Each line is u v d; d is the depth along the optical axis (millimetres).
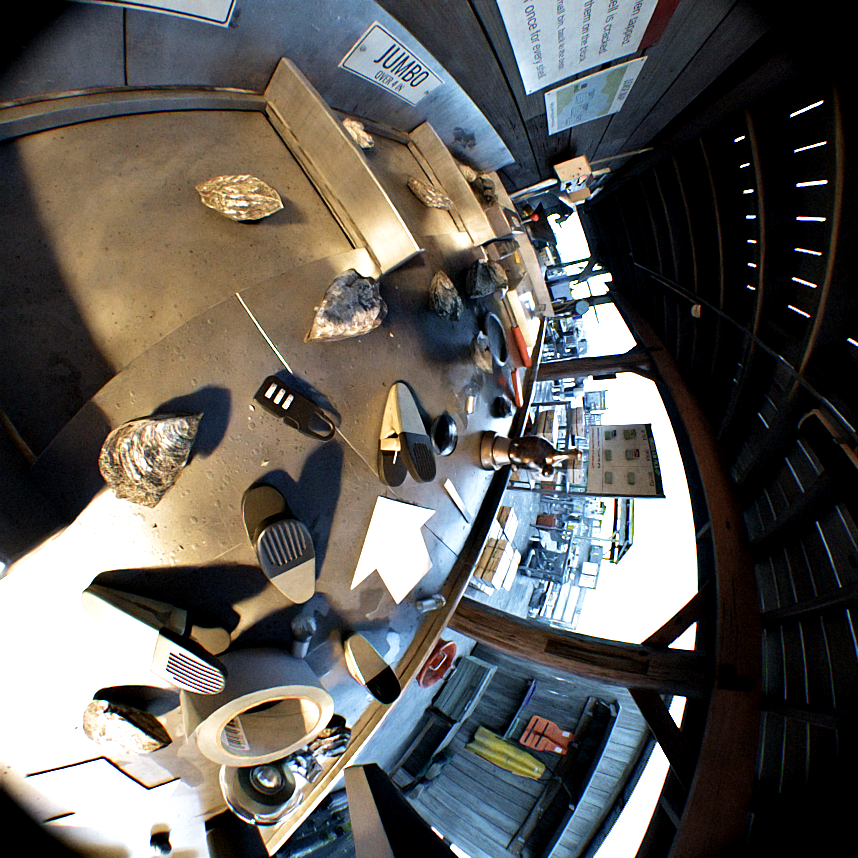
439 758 950
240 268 129
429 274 287
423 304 273
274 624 120
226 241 116
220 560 104
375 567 198
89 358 53
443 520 286
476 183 537
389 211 167
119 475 51
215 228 106
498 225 406
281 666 95
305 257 171
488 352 367
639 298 2502
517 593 3599
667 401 1576
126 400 70
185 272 97
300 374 160
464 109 213
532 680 1565
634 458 1623
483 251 455
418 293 267
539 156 569
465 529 327
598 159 605
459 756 983
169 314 94
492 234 384
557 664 664
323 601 155
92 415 52
